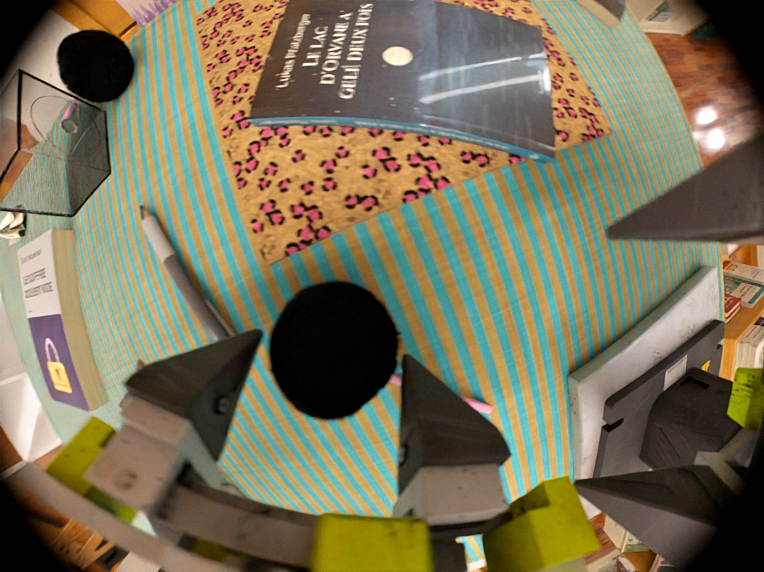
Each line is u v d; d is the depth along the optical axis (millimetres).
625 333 140
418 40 110
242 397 150
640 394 119
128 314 148
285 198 133
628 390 123
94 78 96
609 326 140
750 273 519
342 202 133
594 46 117
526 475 153
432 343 143
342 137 129
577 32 117
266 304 143
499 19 105
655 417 114
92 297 148
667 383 118
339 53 113
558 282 138
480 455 56
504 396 146
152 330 148
